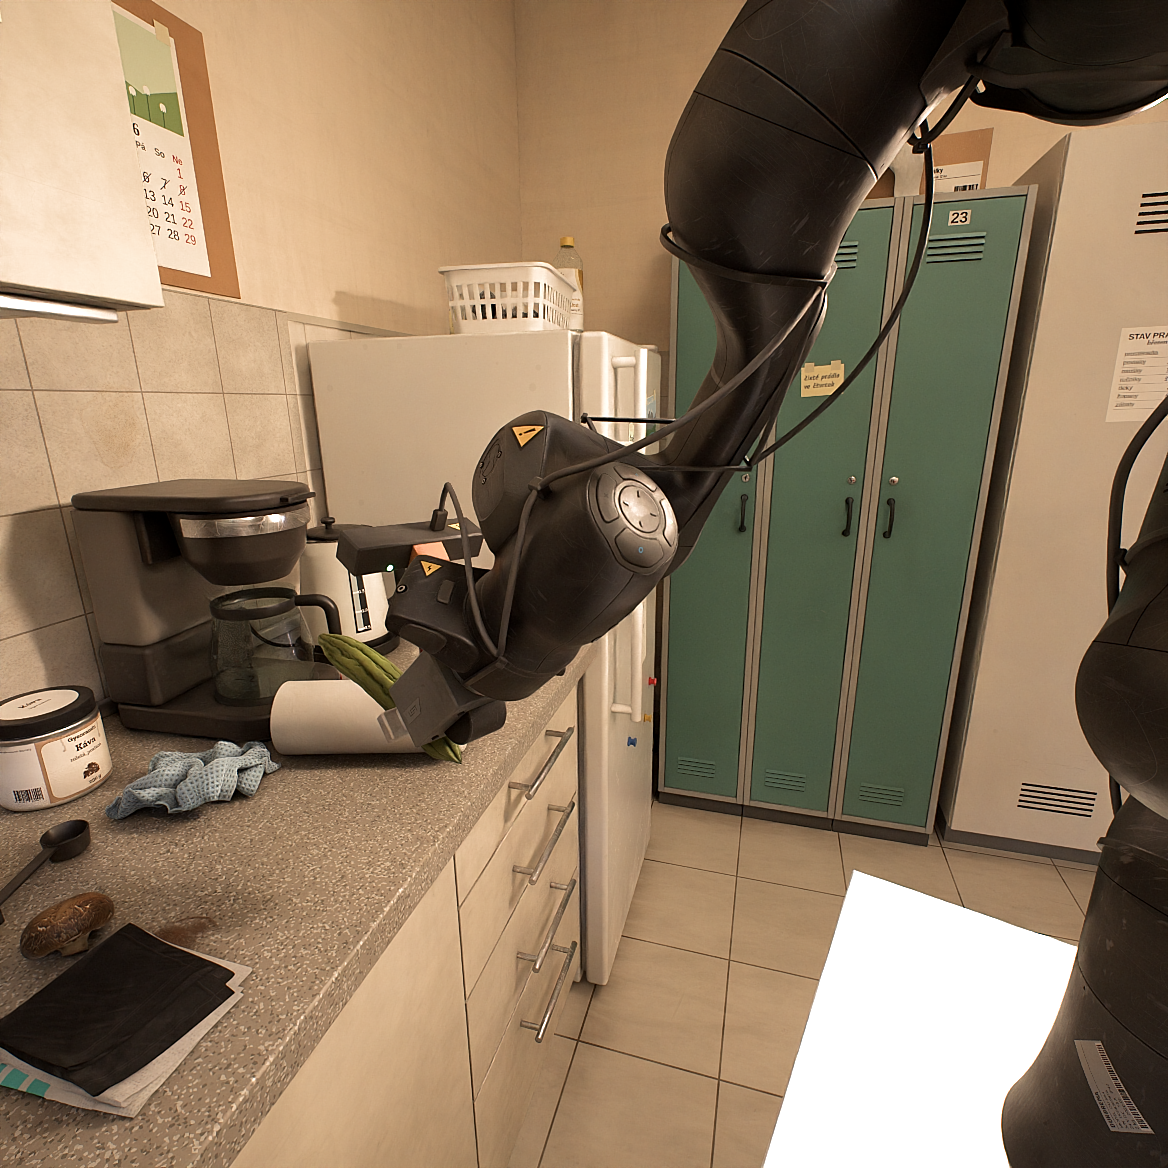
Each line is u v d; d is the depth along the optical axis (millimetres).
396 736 515
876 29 282
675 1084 1281
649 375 1440
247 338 1122
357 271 1415
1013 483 1611
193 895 575
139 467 947
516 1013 1030
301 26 1209
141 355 938
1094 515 1580
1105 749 253
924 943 540
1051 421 1553
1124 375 1488
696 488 470
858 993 495
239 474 1125
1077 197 1427
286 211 1204
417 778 752
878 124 305
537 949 1114
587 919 1412
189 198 1003
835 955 529
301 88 1219
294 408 1243
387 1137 664
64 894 578
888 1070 438
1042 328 1509
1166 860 306
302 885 586
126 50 894
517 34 2101
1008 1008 482
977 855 1918
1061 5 254
